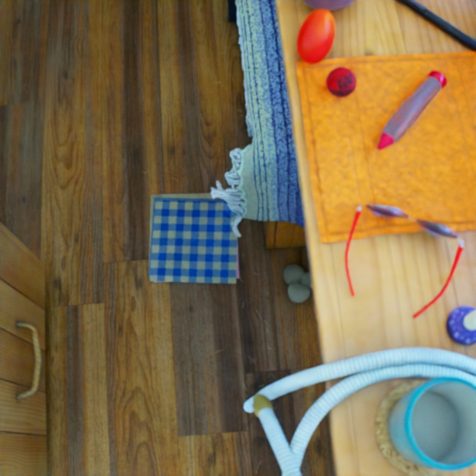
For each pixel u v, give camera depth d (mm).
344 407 652
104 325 1436
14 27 1702
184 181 1541
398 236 709
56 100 1622
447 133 743
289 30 798
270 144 1018
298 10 808
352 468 633
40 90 1633
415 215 708
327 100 760
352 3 810
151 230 1501
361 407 652
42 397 1304
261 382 1389
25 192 1543
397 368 646
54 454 1347
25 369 1217
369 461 634
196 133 1581
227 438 1352
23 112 1614
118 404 1380
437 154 735
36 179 1553
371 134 745
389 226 708
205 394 1383
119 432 1361
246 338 1420
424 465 561
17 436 1130
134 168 1555
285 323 1428
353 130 747
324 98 761
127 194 1534
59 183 1548
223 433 1356
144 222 1511
